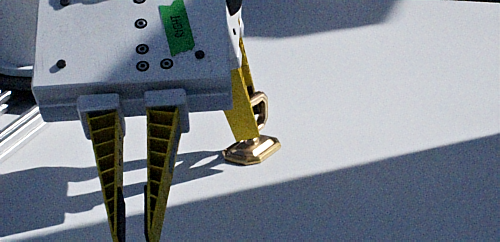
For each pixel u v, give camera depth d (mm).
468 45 1270
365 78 1151
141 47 604
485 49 1252
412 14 1419
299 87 1124
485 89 1109
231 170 907
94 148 572
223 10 620
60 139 985
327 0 1503
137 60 599
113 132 584
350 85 1128
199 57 597
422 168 905
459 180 880
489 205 831
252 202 843
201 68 594
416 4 1472
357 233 787
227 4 841
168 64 596
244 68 929
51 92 594
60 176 900
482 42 1282
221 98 602
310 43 1288
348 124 1013
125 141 977
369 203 838
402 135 982
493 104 1062
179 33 609
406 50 1253
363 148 952
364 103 1071
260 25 1374
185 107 588
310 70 1182
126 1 626
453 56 1226
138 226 804
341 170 904
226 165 918
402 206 832
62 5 625
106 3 625
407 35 1317
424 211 822
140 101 599
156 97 585
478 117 1026
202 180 887
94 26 615
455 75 1156
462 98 1082
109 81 590
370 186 870
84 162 929
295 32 1338
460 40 1292
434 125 1007
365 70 1179
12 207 840
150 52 602
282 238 781
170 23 614
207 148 957
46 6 625
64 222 812
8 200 853
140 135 992
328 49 1262
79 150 957
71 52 604
